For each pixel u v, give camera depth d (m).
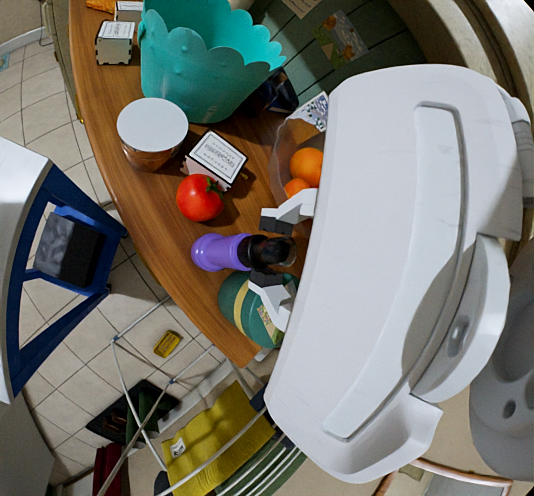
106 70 0.084
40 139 0.304
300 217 0.092
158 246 0.160
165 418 0.700
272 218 0.093
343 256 0.051
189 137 0.178
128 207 0.138
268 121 0.271
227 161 0.170
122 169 0.129
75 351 0.467
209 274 0.199
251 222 0.241
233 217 0.222
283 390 0.064
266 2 0.134
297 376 0.060
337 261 0.053
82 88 0.072
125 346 0.678
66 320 0.228
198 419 0.233
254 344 0.238
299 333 0.062
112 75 0.093
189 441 0.185
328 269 0.055
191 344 0.954
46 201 0.107
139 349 0.731
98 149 0.108
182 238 0.178
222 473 0.119
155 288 0.842
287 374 0.064
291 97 0.244
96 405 0.449
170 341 0.858
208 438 0.186
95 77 0.078
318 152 0.228
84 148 0.521
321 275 0.057
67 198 0.153
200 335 1.002
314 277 0.059
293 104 0.257
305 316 0.061
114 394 0.555
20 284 0.076
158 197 0.159
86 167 0.551
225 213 0.215
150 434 0.424
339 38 0.148
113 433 0.439
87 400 0.422
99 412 0.444
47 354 0.122
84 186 0.559
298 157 0.236
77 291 0.433
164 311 0.865
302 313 0.062
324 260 0.057
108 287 0.622
